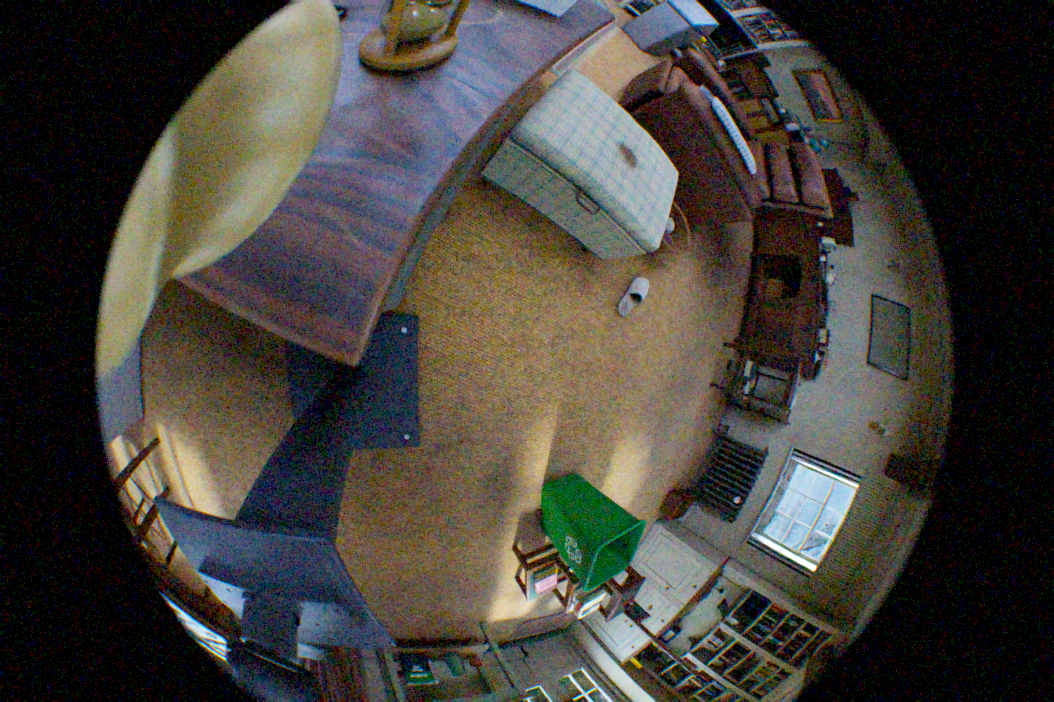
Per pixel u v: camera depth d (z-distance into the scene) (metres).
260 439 0.647
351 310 0.092
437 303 0.888
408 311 0.849
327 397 0.496
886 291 0.668
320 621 0.116
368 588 0.951
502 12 0.064
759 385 2.026
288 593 0.106
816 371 1.457
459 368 0.974
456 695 0.804
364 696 0.433
